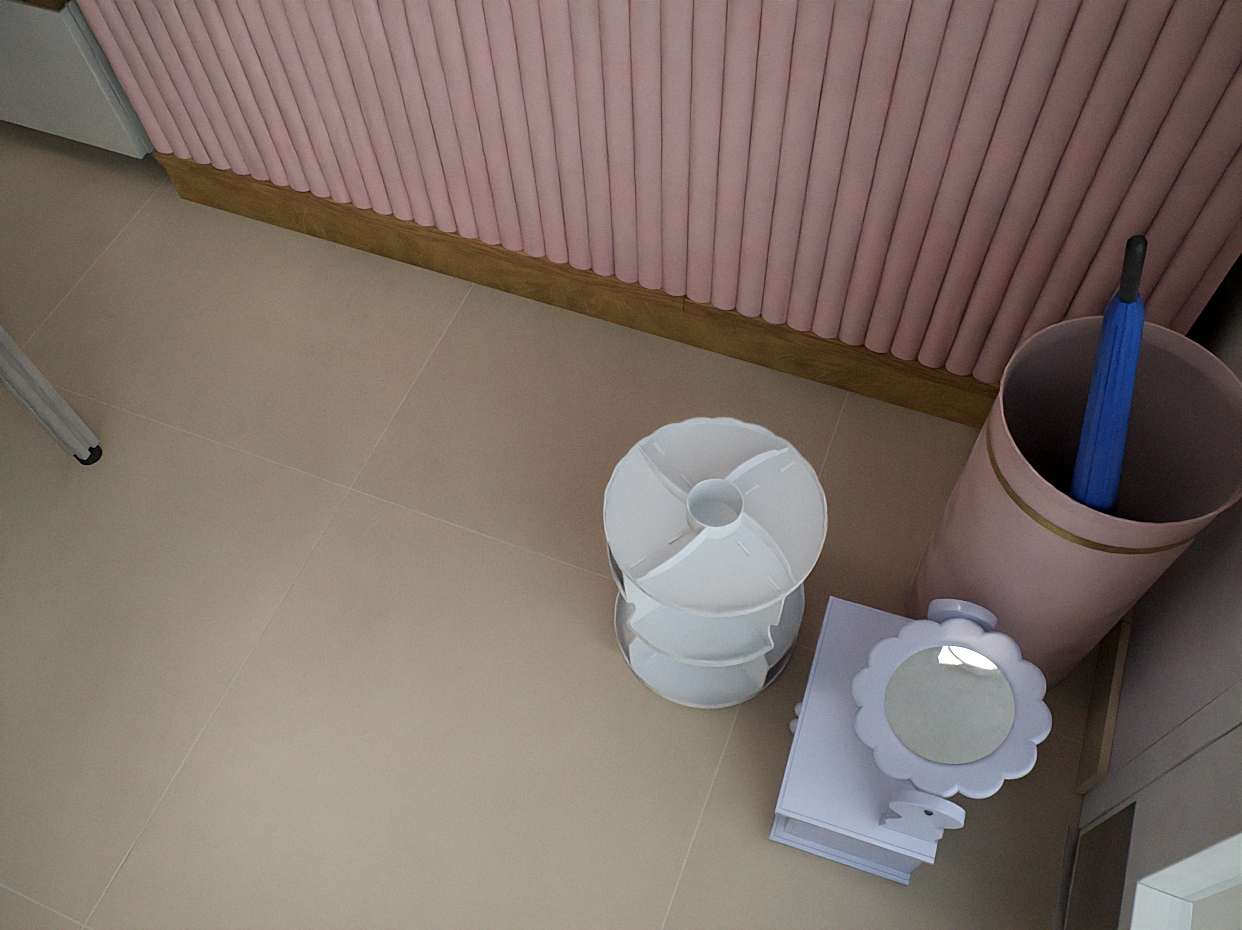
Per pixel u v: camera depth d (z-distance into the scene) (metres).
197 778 1.252
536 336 1.584
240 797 1.238
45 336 1.620
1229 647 0.920
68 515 1.450
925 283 1.269
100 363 1.588
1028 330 1.273
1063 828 1.186
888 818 1.021
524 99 1.277
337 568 1.392
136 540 1.425
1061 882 1.154
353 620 1.352
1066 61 0.975
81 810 1.237
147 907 1.178
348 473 1.469
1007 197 1.133
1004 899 1.150
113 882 1.193
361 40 1.302
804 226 1.272
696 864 1.180
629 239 1.410
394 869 1.190
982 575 1.071
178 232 1.726
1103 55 0.961
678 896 1.164
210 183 1.695
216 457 1.491
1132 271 0.557
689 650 1.157
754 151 1.203
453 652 1.324
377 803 1.229
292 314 1.625
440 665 1.315
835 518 1.404
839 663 1.142
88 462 1.487
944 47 1.011
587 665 1.308
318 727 1.279
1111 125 1.010
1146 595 1.208
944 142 1.097
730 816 1.206
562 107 1.258
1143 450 1.092
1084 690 1.268
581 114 1.258
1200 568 1.057
